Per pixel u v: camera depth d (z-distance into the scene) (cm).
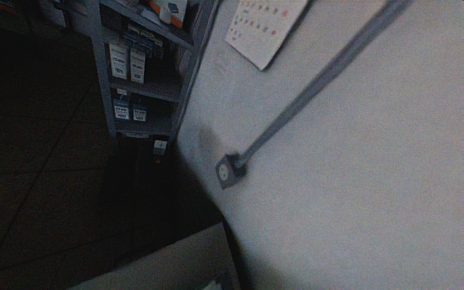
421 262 12.9
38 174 83.4
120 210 94.2
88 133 117.9
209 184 56.1
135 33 91.8
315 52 23.0
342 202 18.8
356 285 16.9
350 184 18.2
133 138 115.5
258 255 31.5
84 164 100.8
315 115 22.6
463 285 10.8
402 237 14.1
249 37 34.2
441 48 12.5
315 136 22.4
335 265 19.0
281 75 28.7
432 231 12.5
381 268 15.2
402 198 14.3
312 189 22.4
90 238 77.6
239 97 41.3
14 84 110.5
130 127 92.1
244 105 39.0
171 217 109.1
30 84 118.1
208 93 61.9
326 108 21.2
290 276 24.6
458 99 11.7
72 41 193.0
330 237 19.8
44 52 151.3
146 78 83.3
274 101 30.0
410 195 13.9
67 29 200.7
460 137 11.6
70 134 109.3
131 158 104.0
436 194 12.5
